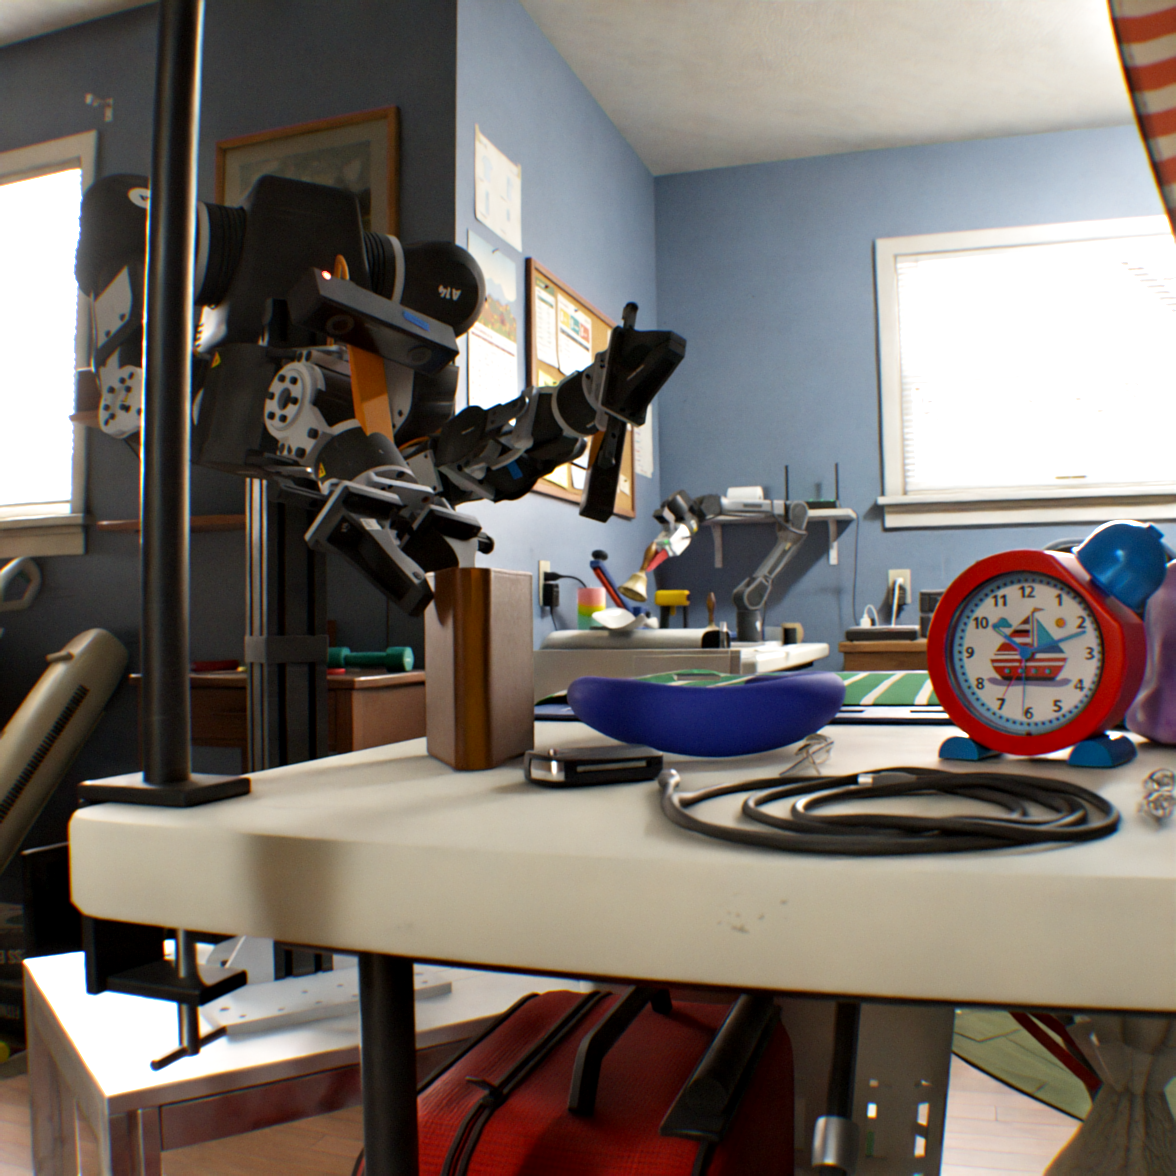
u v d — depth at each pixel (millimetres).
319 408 739
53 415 2881
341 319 720
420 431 1227
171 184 511
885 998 414
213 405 816
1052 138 3660
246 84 2693
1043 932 337
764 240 3968
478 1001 1018
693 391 4036
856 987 355
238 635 2648
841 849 372
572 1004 823
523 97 2895
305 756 1070
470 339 2552
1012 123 3607
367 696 2160
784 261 3943
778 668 2674
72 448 2818
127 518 2765
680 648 2501
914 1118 1226
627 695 645
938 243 3763
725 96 3447
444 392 1211
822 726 662
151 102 2788
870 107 3514
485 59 2663
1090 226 3603
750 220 3985
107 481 2789
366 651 2537
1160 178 300
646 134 3731
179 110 513
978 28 2997
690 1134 599
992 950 341
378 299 746
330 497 670
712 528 3906
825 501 3691
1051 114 3529
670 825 438
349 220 1080
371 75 2580
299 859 420
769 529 3937
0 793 2327
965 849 372
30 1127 1731
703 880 371
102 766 2772
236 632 2650
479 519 2593
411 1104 483
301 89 2641
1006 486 3690
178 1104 822
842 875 358
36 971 1081
